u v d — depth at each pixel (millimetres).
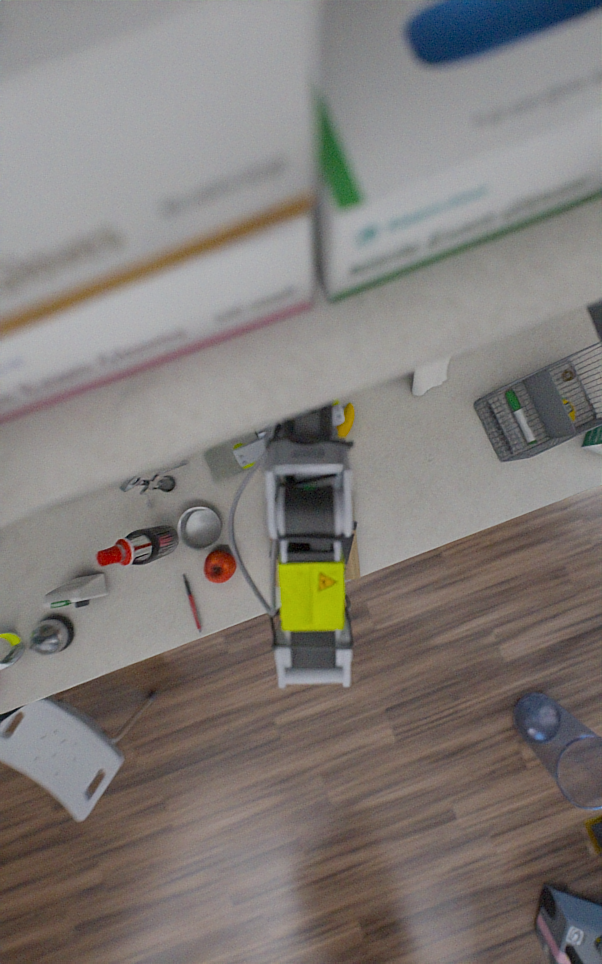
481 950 1578
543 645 1629
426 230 172
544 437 750
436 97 143
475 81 143
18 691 737
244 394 205
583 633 1630
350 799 1605
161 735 1620
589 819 1597
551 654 1627
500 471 751
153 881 1595
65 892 1594
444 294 207
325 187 142
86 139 88
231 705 1624
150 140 94
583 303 215
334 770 1611
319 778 1609
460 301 207
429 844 1596
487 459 752
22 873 1598
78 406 205
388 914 1585
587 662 1625
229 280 156
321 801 1606
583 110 142
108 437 205
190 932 1586
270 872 1594
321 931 1584
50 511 751
